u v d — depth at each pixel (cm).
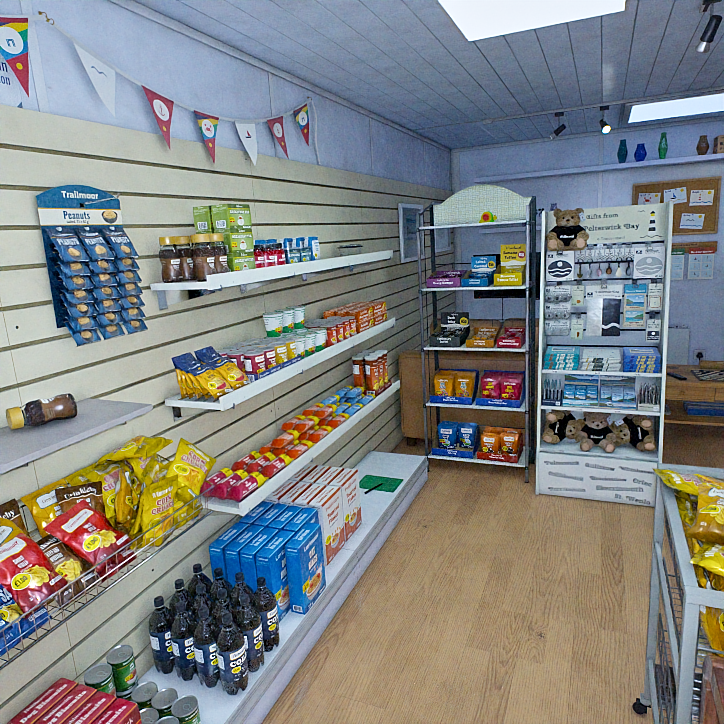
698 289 494.8
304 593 213.6
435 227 335.4
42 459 153.1
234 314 231.4
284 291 267.3
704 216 479.8
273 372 215.8
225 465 228.8
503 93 334.7
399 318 425.4
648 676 176.3
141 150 182.3
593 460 316.7
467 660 208.5
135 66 181.4
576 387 327.6
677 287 500.8
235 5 187.1
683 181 479.6
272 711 191.4
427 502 332.2
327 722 185.7
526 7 195.7
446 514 316.7
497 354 380.7
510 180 535.1
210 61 215.5
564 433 332.4
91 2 165.3
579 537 285.0
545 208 528.6
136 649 186.9
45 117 150.8
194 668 185.4
